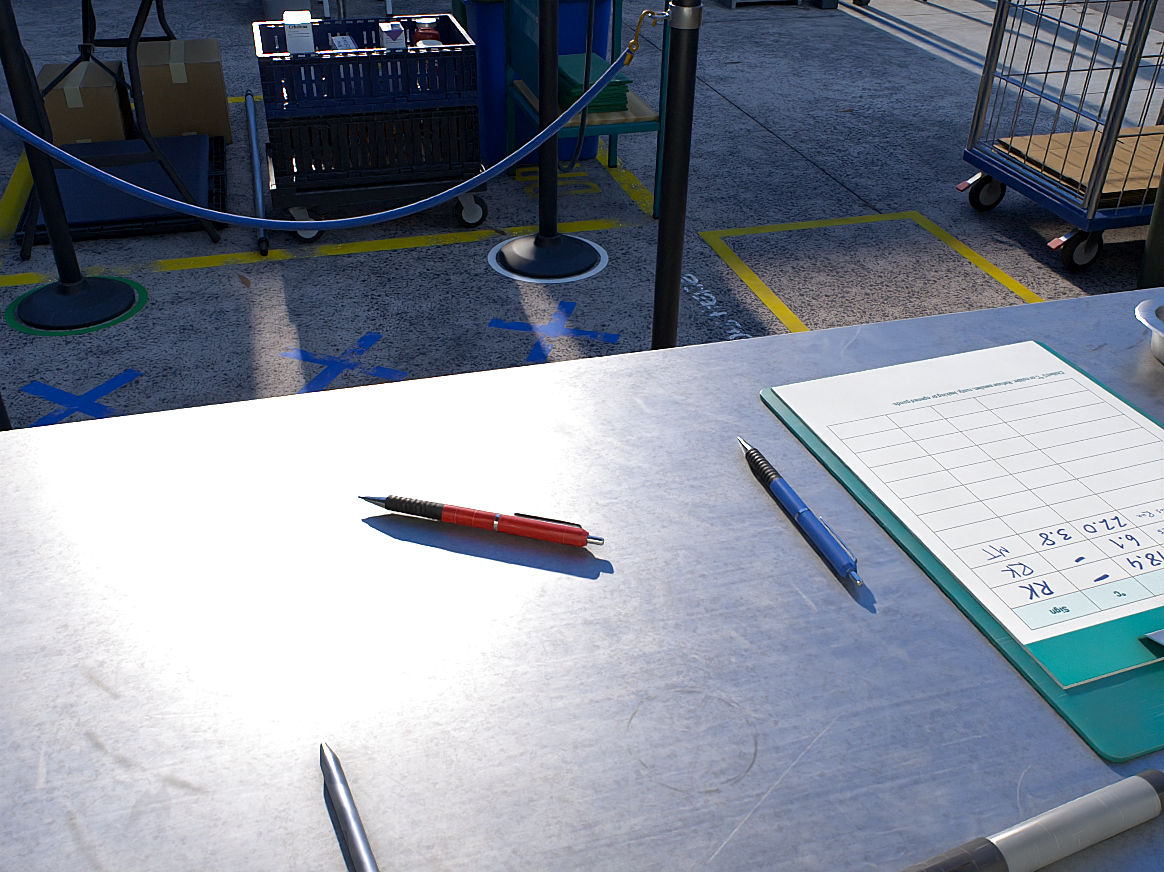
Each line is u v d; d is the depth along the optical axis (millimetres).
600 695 492
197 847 422
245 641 517
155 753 460
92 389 2436
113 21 5384
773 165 3762
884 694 495
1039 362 747
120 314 2742
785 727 478
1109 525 595
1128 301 843
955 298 2899
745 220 3337
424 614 535
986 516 600
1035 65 4954
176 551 572
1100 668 503
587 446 662
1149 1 2599
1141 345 783
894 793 449
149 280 2914
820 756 465
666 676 502
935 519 597
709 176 3659
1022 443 662
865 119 4224
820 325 2755
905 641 524
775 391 709
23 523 590
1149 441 666
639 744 468
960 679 504
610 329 2719
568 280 2954
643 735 473
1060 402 703
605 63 3320
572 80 3159
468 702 487
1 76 4534
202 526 590
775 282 2965
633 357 756
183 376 2492
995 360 749
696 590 553
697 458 653
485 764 458
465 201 3189
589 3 2884
